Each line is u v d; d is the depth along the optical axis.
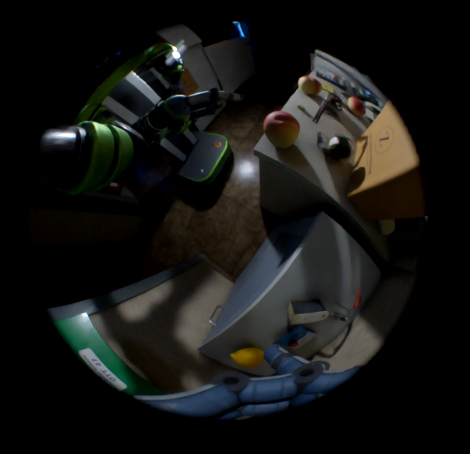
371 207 0.140
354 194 0.168
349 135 0.188
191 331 0.396
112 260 1.702
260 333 0.243
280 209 0.689
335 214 0.260
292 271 0.239
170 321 0.390
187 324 0.424
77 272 1.093
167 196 1.350
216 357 0.268
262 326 0.244
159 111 0.156
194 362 0.243
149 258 1.397
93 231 0.782
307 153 0.230
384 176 0.072
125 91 0.240
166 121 0.174
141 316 0.323
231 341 0.261
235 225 1.138
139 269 1.455
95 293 1.266
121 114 0.329
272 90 1.074
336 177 0.209
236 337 0.259
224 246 1.155
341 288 0.197
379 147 0.077
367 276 0.170
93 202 0.671
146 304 0.394
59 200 0.311
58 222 0.346
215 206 1.194
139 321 0.296
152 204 1.410
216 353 0.269
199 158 0.978
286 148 0.243
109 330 0.165
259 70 1.128
